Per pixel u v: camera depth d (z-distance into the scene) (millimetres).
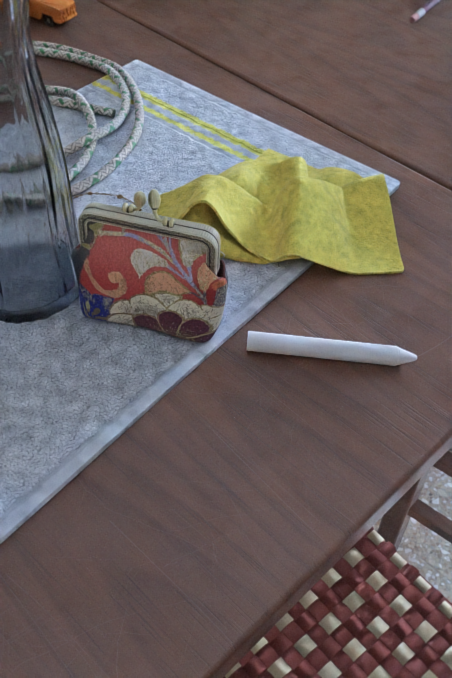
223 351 501
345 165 634
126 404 464
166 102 690
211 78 728
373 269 554
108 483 433
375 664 680
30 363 484
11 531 408
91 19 798
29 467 433
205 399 474
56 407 461
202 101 693
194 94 700
